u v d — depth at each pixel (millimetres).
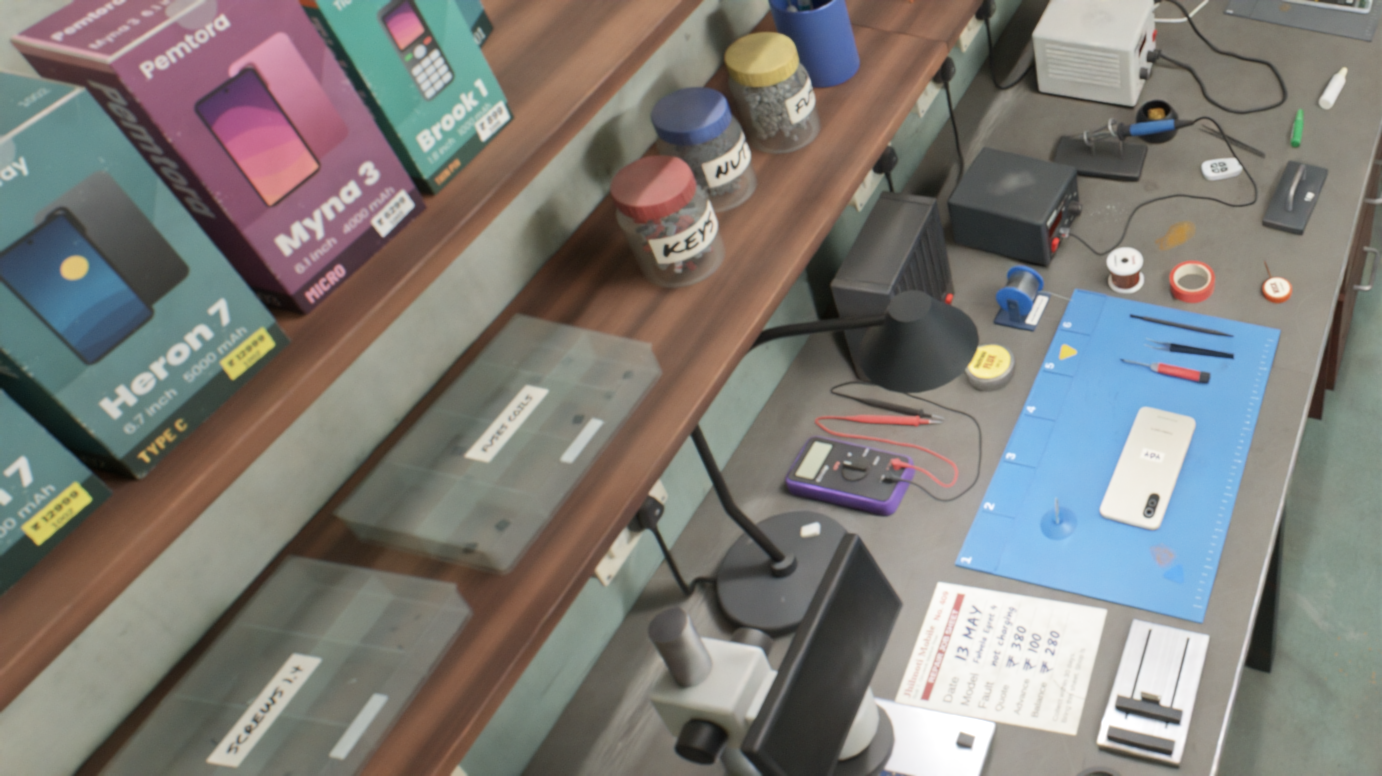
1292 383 1722
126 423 690
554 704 1408
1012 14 2295
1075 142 2033
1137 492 1588
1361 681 2254
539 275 1233
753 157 1348
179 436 718
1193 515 1577
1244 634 1475
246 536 1010
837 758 1130
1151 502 1577
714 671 1185
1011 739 1393
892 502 1565
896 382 1242
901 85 1433
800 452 1611
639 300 1212
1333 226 1928
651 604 1504
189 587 976
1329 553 2423
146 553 686
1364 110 2116
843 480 1580
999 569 1527
